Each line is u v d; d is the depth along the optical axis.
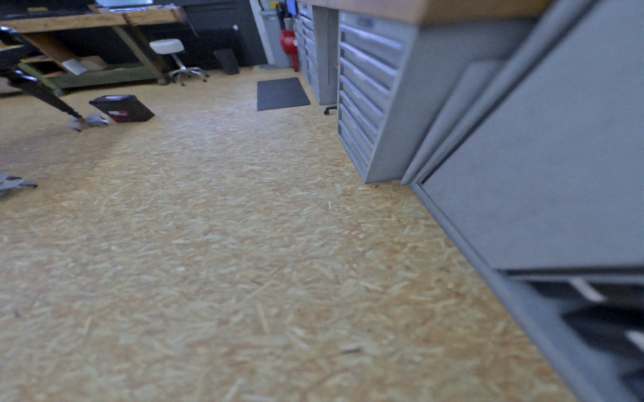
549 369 0.556
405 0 0.391
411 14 0.386
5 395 0.580
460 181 0.710
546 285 0.593
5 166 1.452
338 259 0.815
